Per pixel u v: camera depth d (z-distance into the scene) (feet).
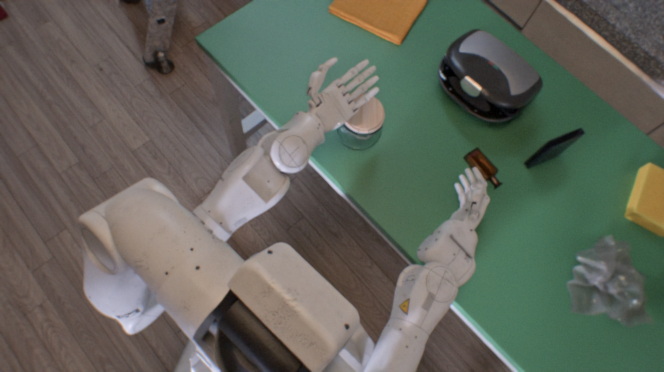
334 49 4.142
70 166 6.150
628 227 3.705
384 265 5.976
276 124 3.884
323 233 6.075
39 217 5.859
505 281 3.456
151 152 6.318
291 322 1.449
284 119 3.831
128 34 7.022
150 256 1.716
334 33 4.210
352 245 6.044
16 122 6.329
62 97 6.529
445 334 5.707
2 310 5.409
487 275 3.463
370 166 3.730
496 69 3.710
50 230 5.808
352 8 4.282
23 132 6.281
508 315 3.362
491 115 3.813
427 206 3.637
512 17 5.037
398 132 3.870
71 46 6.862
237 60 4.016
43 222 5.839
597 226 3.687
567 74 4.244
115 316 2.335
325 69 2.968
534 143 3.934
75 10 7.115
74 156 6.208
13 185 5.990
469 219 3.202
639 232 3.696
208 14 7.283
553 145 3.582
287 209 6.161
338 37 4.196
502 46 3.892
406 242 3.512
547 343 3.307
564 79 4.219
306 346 1.441
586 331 3.361
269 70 4.003
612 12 4.208
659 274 3.573
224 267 1.721
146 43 6.383
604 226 3.691
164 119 6.524
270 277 1.470
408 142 3.841
